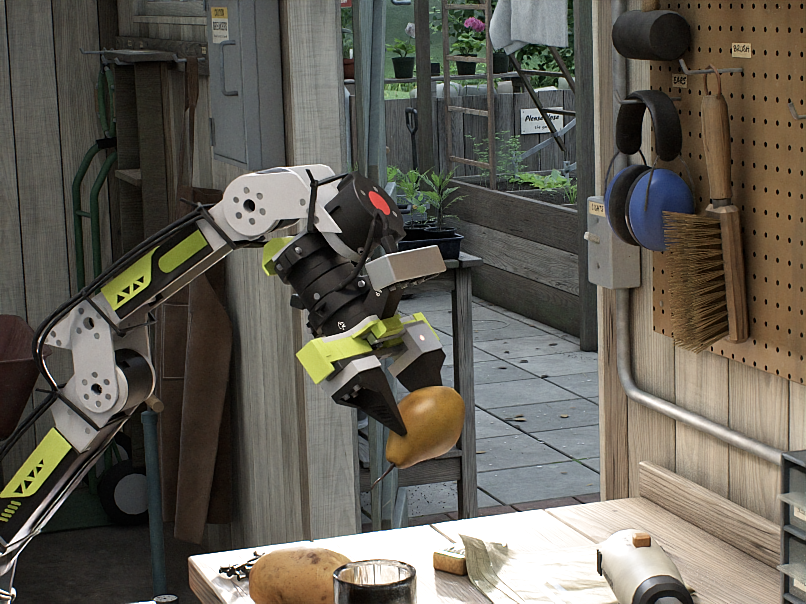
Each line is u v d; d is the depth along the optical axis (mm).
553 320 8329
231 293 4639
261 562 2001
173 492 4784
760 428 2185
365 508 5580
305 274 1655
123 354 1781
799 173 2005
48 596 4858
